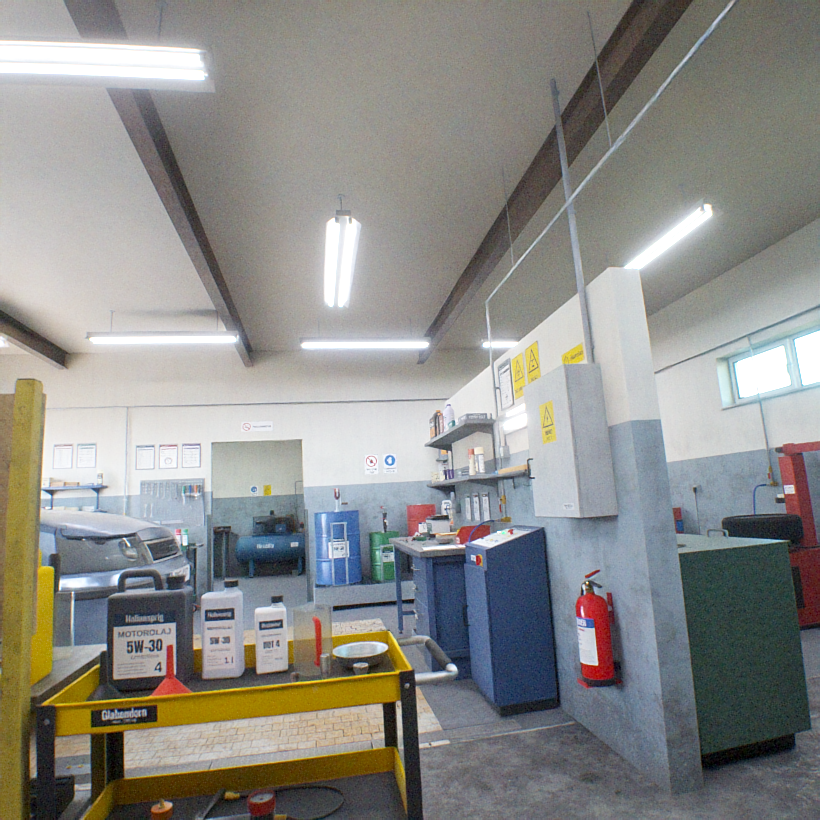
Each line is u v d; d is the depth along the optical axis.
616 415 2.330
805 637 3.792
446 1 2.275
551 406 2.552
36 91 2.579
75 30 2.261
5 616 1.013
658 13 2.134
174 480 6.766
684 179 3.752
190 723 1.046
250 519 10.215
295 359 7.363
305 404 7.275
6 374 6.634
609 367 2.375
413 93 2.817
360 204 3.868
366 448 7.318
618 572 2.338
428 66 2.638
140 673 1.255
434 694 3.273
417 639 1.493
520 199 3.817
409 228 4.259
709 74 2.758
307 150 3.229
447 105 2.921
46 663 1.153
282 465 10.511
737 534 4.229
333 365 7.445
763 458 5.069
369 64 2.603
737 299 5.336
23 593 1.028
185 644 1.296
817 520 4.491
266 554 9.606
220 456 10.325
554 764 2.299
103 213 3.727
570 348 2.736
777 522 4.058
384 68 2.634
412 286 5.425
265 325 6.296
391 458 7.353
